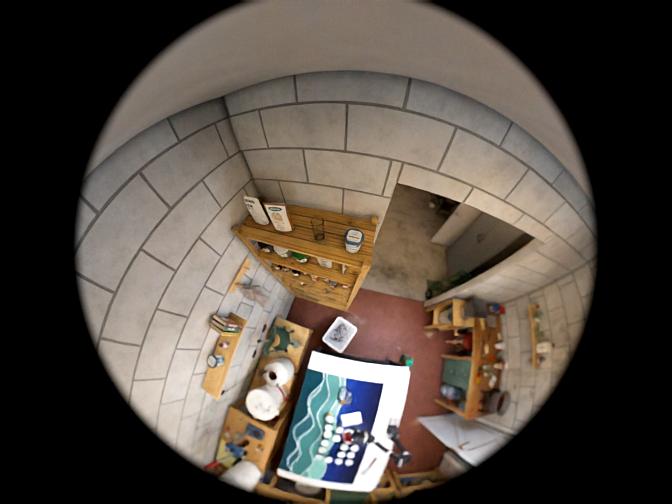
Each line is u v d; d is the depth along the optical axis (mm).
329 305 2240
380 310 2274
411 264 2747
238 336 843
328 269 1070
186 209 505
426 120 391
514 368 728
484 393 786
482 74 72
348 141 566
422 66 145
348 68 279
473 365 1076
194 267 609
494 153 354
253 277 1201
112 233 182
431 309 2035
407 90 327
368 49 118
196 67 65
